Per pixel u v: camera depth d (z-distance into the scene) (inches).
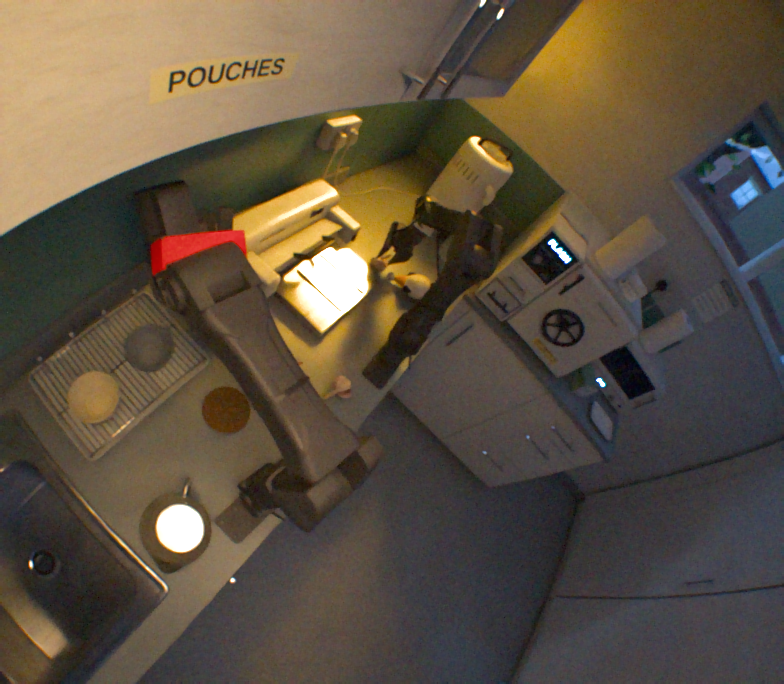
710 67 22.84
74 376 25.20
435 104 48.58
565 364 46.56
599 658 49.60
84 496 22.53
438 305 30.61
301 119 29.52
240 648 49.37
